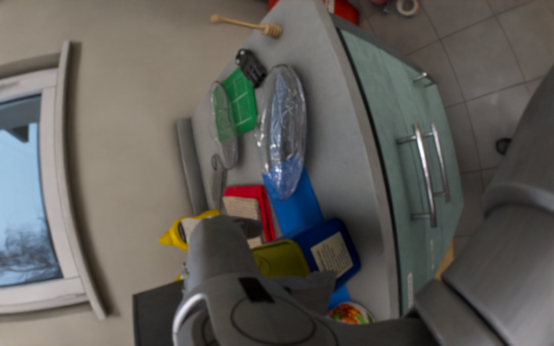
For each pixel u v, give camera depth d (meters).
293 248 0.220
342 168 0.257
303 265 0.208
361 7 0.953
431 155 0.437
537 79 0.376
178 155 0.718
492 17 0.457
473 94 0.634
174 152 0.712
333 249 0.236
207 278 0.093
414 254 0.306
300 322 0.054
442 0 0.610
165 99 0.720
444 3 0.608
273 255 0.255
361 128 0.230
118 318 0.491
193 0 0.845
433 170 0.433
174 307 0.329
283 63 0.308
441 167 0.359
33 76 0.491
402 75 0.421
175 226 0.544
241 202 0.429
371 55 0.336
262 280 0.085
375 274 0.233
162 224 0.647
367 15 0.942
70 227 0.454
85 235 0.500
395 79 0.382
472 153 0.682
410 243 0.299
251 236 0.225
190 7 0.830
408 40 0.812
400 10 0.773
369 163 0.227
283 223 0.374
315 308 0.124
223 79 0.476
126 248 0.566
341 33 0.293
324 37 0.239
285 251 0.233
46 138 0.509
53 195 0.504
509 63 0.465
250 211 0.409
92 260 0.495
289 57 0.295
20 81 0.442
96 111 0.574
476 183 0.678
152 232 0.623
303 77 0.282
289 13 0.276
